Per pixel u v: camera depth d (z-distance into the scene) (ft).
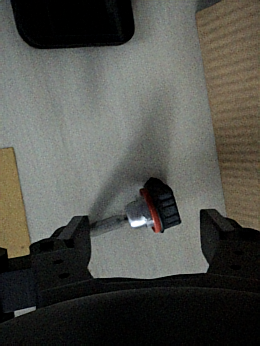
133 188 0.698
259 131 0.720
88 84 0.623
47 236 0.594
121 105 0.668
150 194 0.606
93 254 0.651
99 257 0.660
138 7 0.678
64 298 0.193
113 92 0.656
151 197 0.607
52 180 0.593
